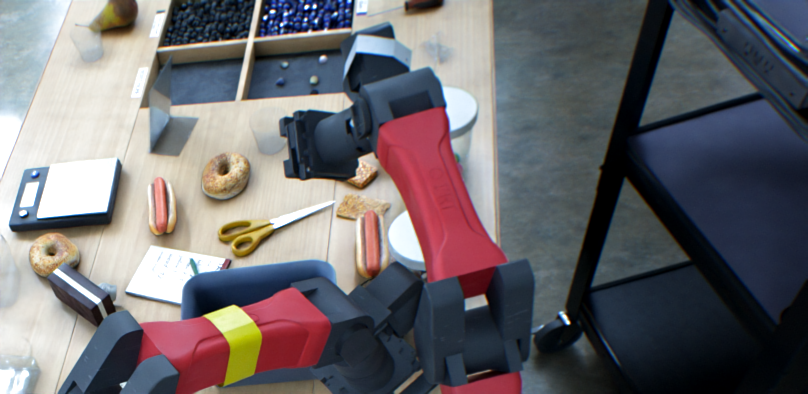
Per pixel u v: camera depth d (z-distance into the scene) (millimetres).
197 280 1168
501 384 771
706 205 1455
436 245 748
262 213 1395
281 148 1471
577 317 1965
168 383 671
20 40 3560
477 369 783
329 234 1334
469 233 742
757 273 1359
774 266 1358
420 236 788
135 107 1641
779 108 1128
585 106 2546
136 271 1385
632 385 1801
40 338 1366
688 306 1879
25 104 3292
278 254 1337
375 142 834
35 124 1693
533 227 2346
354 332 778
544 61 2697
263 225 1366
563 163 2445
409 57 862
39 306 1407
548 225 2336
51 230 1504
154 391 669
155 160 1538
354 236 1317
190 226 1421
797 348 1239
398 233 1123
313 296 798
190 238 1406
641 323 1885
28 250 1490
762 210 1422
